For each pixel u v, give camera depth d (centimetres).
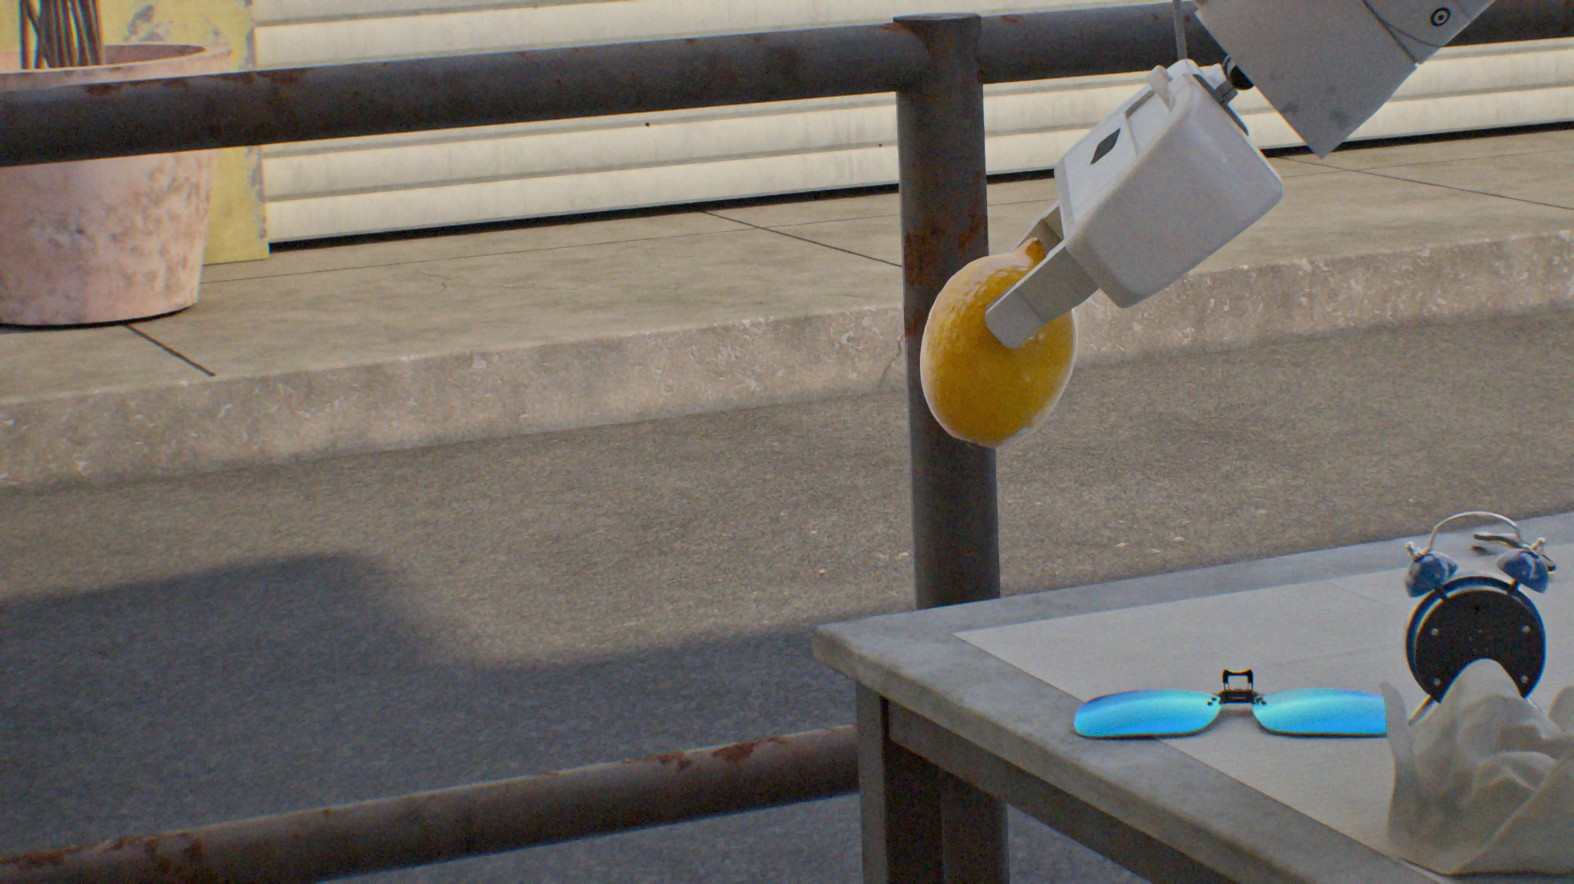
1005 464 488.3
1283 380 542.4
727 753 194.4
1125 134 142.4
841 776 196.3
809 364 540.8
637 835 328.3
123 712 376.7
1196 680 158.1
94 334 542.7
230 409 503.9
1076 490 470.0
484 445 514.9
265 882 183.4
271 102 178.2
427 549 449.2
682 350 531.8
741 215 650.3
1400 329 584.5
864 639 167.6
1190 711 150.7
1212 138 131.9
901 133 194.8
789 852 321.7
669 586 425.0
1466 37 207.9
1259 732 149.5
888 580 424.0
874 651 165.3
